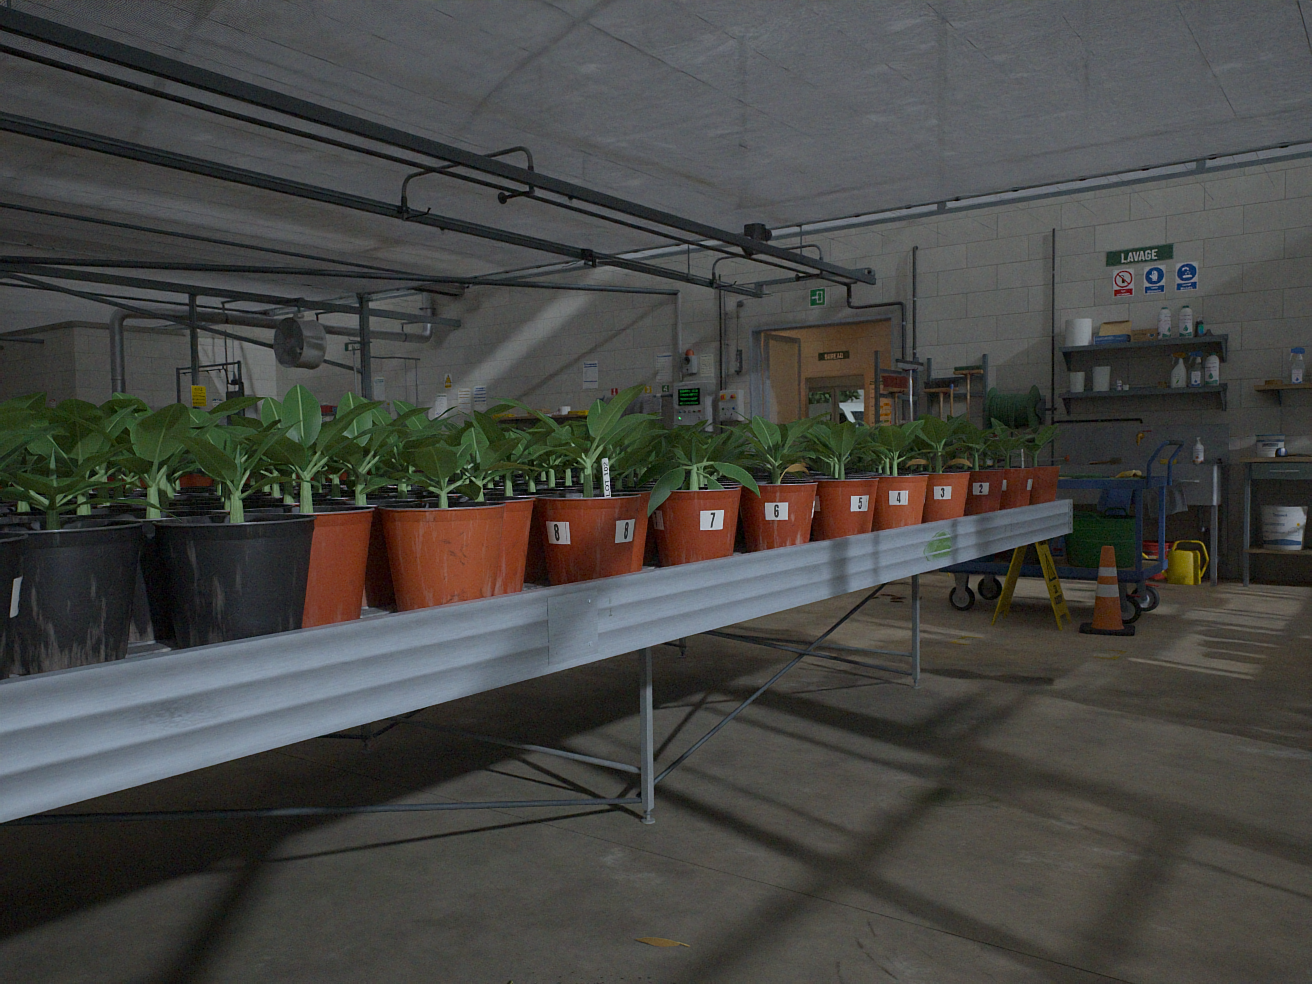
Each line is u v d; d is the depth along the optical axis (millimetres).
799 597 2251
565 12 4201
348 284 10630
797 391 10690
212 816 1794
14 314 12587
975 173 6724
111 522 1292
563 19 4264
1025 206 8418
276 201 7219
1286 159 7413
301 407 1512
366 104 5267
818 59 4734
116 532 1178
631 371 10874
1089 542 5877
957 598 6308
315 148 6003
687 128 5716
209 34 4383
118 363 9791
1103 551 5521
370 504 1764
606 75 4903
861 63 4796
